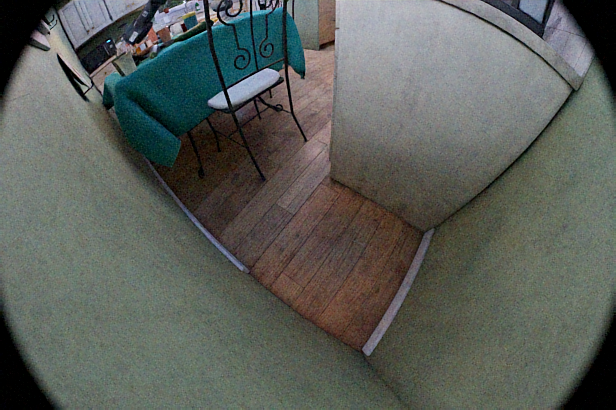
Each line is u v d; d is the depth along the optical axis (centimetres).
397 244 83.0
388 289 73.8
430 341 32.2
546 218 16.0
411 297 59.1
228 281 42.9
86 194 13.5
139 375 5.1
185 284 22.6
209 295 26.1
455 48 23.9
